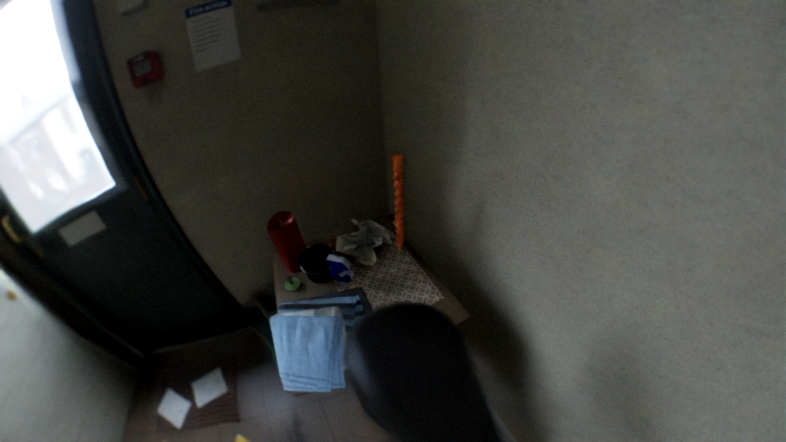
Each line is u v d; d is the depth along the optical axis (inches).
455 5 12.03
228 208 28.33
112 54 9.77
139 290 25.72
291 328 15.32
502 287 18.84
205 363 34.38
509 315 18.59
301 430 26.74
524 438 17.96
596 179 8.71
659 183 5.47
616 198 7.83
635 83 5.06
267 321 35.80
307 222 36.09
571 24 6.33
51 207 11.22
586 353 10.55
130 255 22.48
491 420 4.61
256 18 16.84
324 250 20.35
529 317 16.05
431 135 22.35
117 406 17.26
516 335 18.03
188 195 24.18
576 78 7.67
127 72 12.06
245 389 31.77
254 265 35.63
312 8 18.82
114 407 16.45
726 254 2.71
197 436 21.32
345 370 13.19
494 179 16.40
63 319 15.60
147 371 28.86
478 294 22.90
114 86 11.77
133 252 22.64
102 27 7.27
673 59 3.07
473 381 5.76
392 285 19.30
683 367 3.93
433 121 21.14
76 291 17.13
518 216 15.14
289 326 15.44
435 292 18.35
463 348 6.63
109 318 23.32
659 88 4.15
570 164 10.01
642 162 6.05
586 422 9.73
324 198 35.13
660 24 2.81
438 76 17.73
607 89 6.43
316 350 13.90
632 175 6.71
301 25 19.66
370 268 21.07
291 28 19.40
